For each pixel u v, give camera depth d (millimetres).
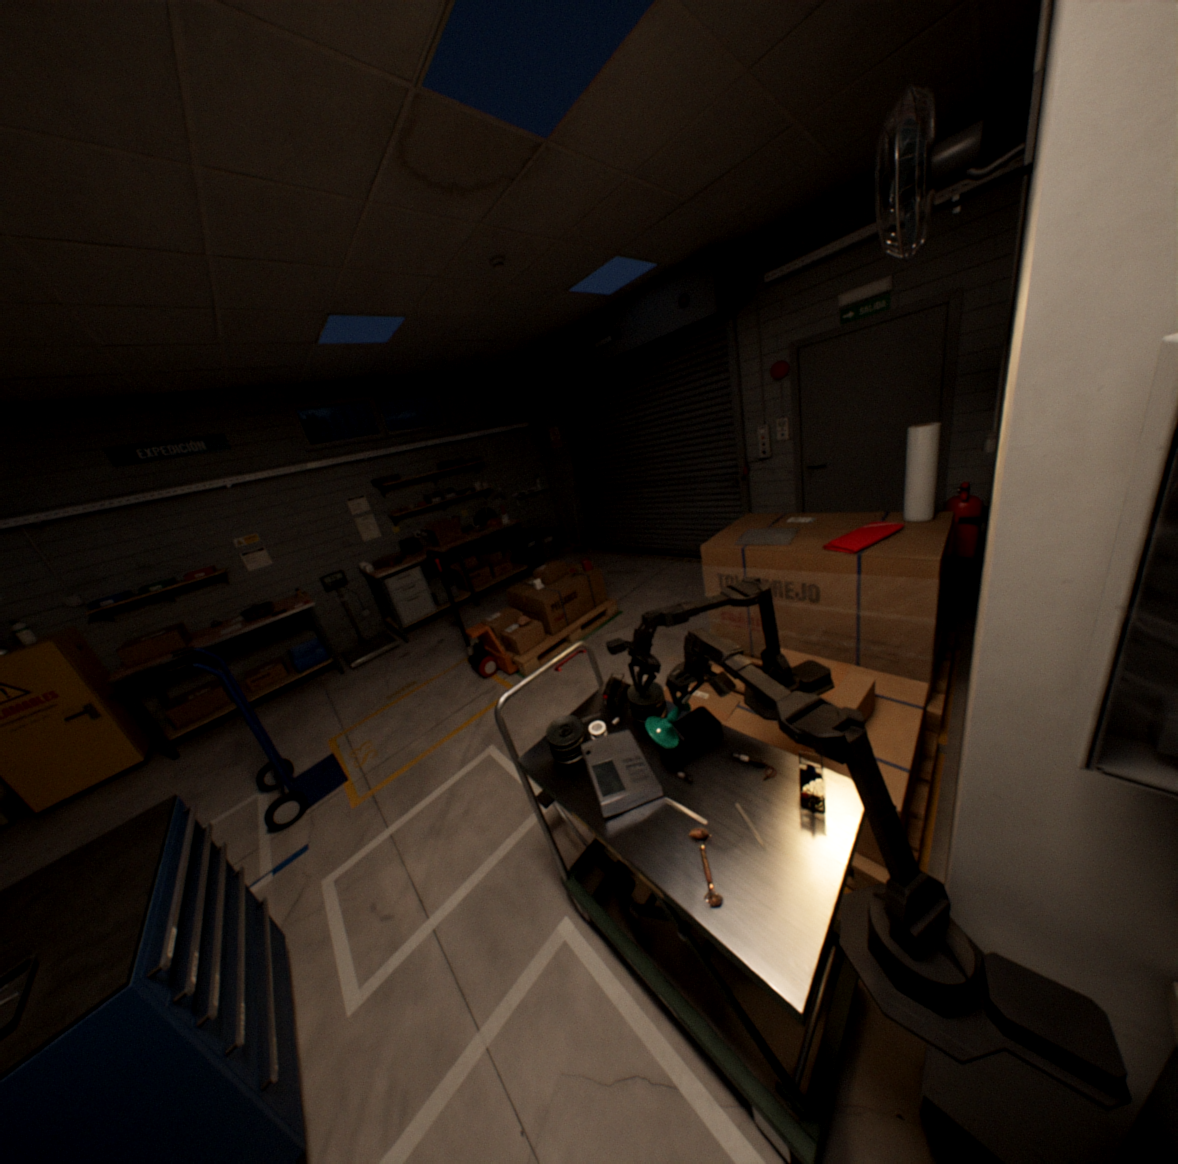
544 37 1171
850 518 2216
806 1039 918
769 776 970
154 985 791
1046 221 344
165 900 947
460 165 1599
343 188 1571
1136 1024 524
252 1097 897
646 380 4198
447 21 1067
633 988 1213
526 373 5641
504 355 4796
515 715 2610
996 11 1487
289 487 3937
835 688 1447
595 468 5281
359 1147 1043
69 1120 701
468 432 5226
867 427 3001
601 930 1257
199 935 942
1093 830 480
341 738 2821
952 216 2321
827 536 2042
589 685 2735
